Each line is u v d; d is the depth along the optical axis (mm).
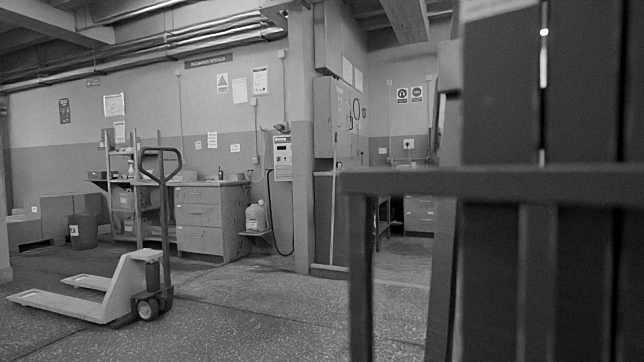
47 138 5476
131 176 4254
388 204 4378
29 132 5681
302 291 2665
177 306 2431
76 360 1775
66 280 2826
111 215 4338
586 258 286
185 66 4151
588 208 283
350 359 380
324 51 3132
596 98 275
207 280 2969
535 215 264
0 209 2984
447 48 869
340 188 367
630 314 278
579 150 284
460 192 292
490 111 314
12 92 5814
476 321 333
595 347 286
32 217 4307
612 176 231
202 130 4113
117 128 4747
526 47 293
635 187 225
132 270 2240
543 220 261
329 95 3085
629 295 278
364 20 4720
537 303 267
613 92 269
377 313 2250
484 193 281
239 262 3496
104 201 4983
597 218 280
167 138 4365
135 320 2223
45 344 1944
